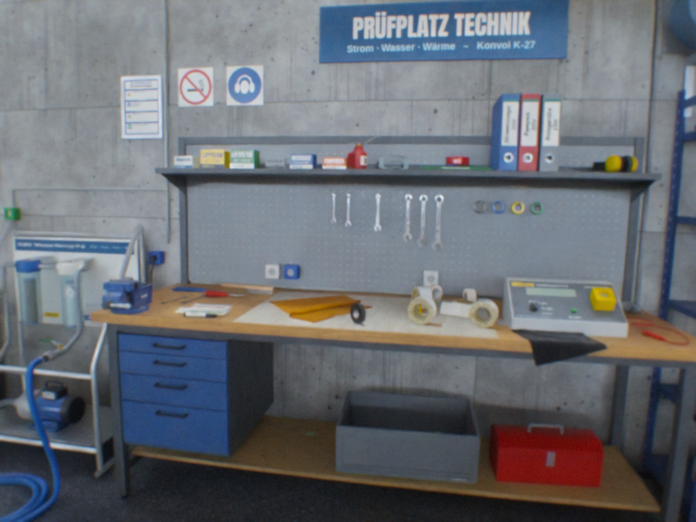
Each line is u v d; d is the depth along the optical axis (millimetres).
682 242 2314
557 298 1937
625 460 2240
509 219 2404
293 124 2572
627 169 2057
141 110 2699
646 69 2253
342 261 2573
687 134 2174
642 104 2274
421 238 2456
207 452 2092
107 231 2833
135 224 2797
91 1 2685
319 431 2508
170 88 2665
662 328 1940
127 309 2038
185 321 1976
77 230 2867
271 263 2641
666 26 2205
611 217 2321
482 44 2355
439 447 2049
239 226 2647
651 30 2228
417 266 2509
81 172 2818
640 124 2286
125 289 1990
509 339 1771
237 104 2607
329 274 2593
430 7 2375
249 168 2273
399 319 2032
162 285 2812
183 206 2675
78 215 2854
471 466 2034
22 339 2904
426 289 2189
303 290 2622
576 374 2474
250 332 1932
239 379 2172
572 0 2272
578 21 2279
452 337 1798
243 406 2231
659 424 2430
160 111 2676
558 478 2039
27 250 2800
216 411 2060
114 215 2813
